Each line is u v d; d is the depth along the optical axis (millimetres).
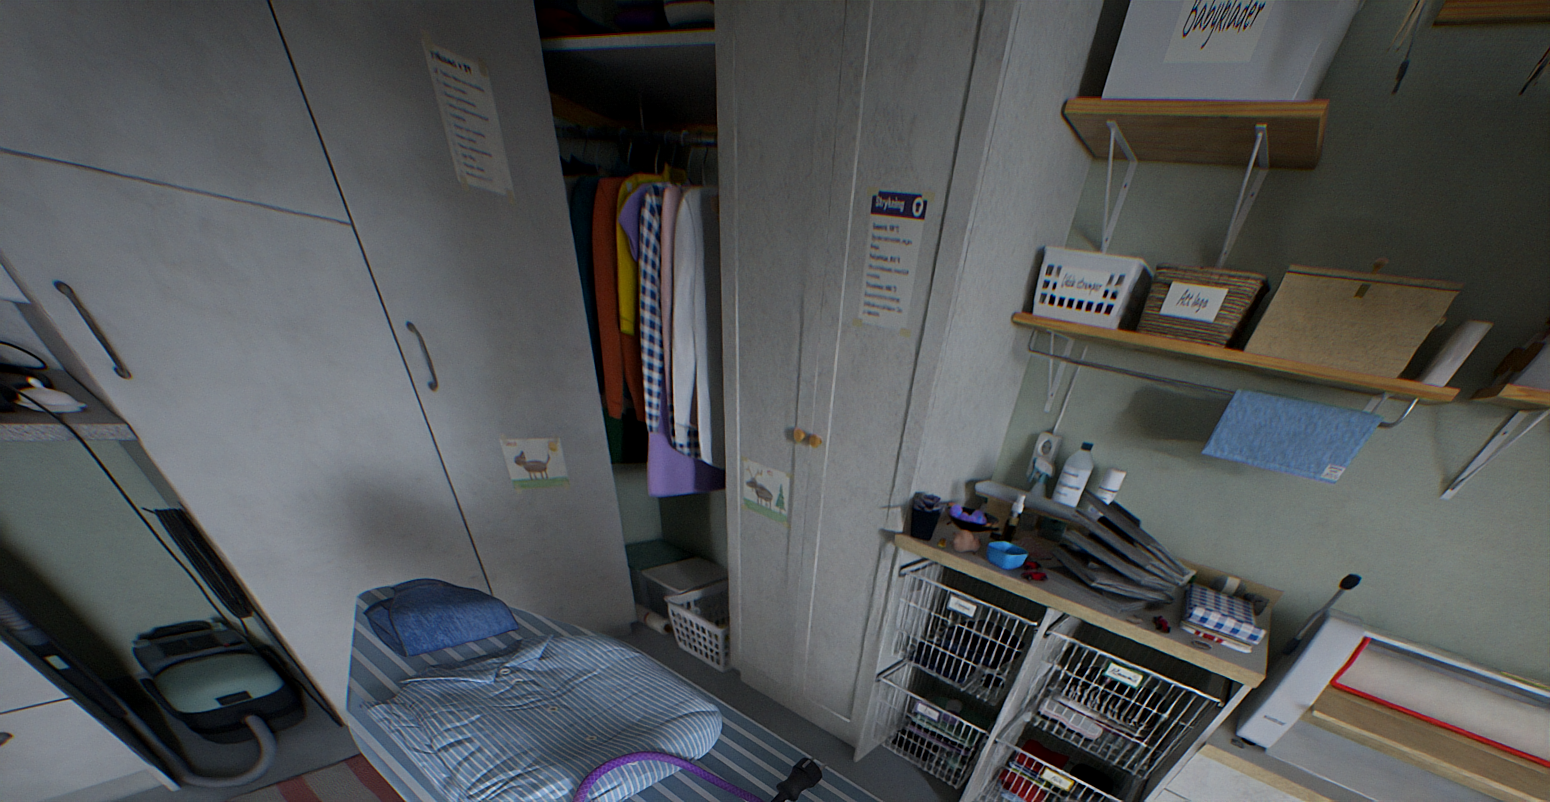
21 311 1186
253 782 1502
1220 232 1156
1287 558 1370
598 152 1858
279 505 1307
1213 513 1413
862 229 1110
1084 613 1195
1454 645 1267
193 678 1447
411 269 1280
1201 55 913
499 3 1179
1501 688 1115
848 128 1030
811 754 2020
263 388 1193
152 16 894
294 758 1591
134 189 958
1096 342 1359
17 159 867
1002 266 1150
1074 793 1848
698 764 607
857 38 953
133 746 1344
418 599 696
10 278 975
